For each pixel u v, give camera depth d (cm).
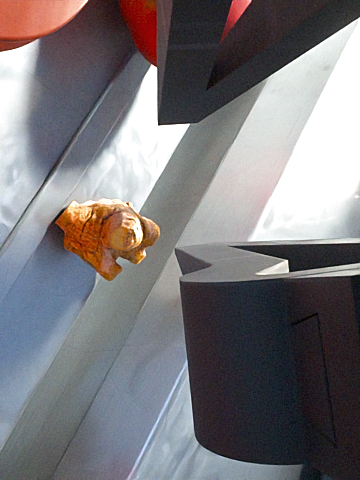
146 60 26.0
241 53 10.9
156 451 23.5
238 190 28.1
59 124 23.4
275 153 28.2
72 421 26.9
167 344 25.3
